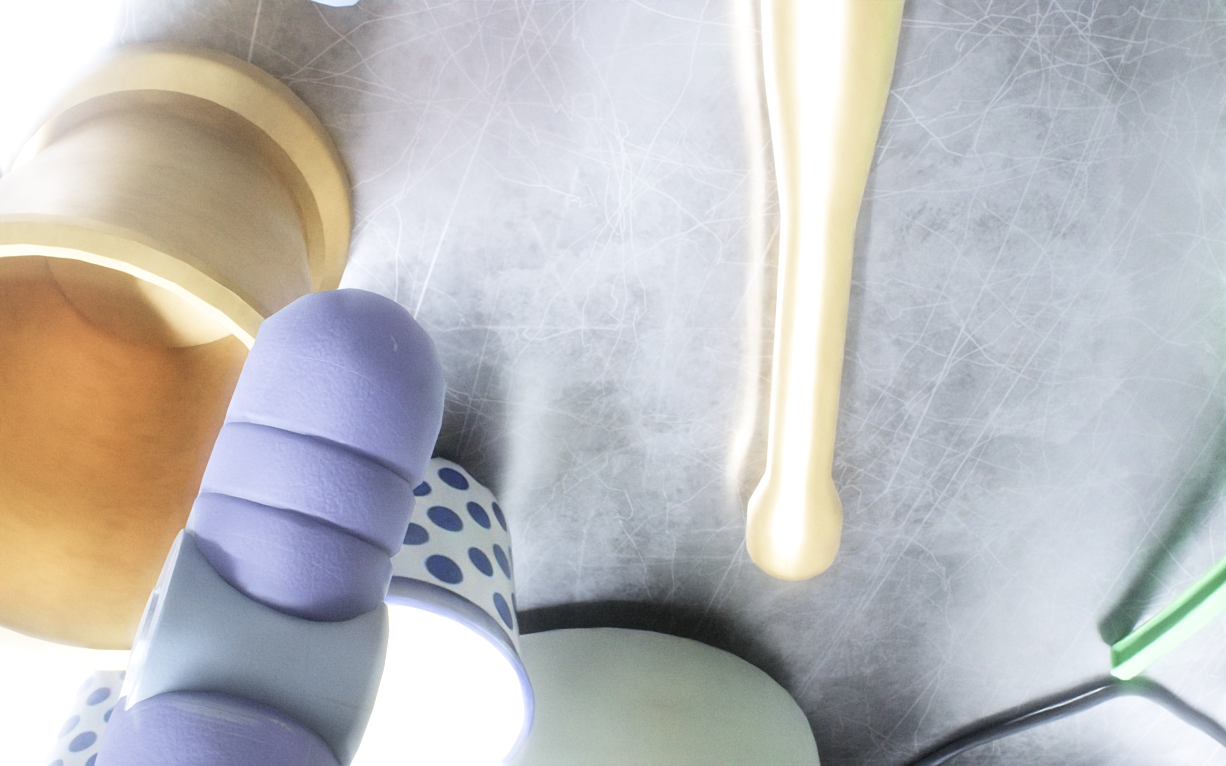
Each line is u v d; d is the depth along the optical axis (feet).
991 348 1.335
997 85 1.150
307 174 1.087
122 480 1.047
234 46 1.067
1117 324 1.330
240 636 0.328
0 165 1.064
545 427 1.348
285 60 1.080
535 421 1.343
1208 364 1.375
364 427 0.349
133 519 1.020
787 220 1.141
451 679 1.299
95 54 1.044
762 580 1.513
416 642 1.353
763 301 1.276
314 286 1.138
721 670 1.481
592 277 1.243
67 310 1.109
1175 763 1.855
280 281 0.881
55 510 0.998
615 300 1.261
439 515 1.212
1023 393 1.376
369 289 1.229
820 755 1.735
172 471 1.058
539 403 1.329
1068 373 1.365
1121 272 1.289
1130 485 1.477
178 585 0.325
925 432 1.397
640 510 1.430
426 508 1.214
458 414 1.329
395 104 1.116
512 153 1.156
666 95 1.134
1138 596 1.601
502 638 1.107
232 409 0.357
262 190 0.984
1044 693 1.704
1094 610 1.608
